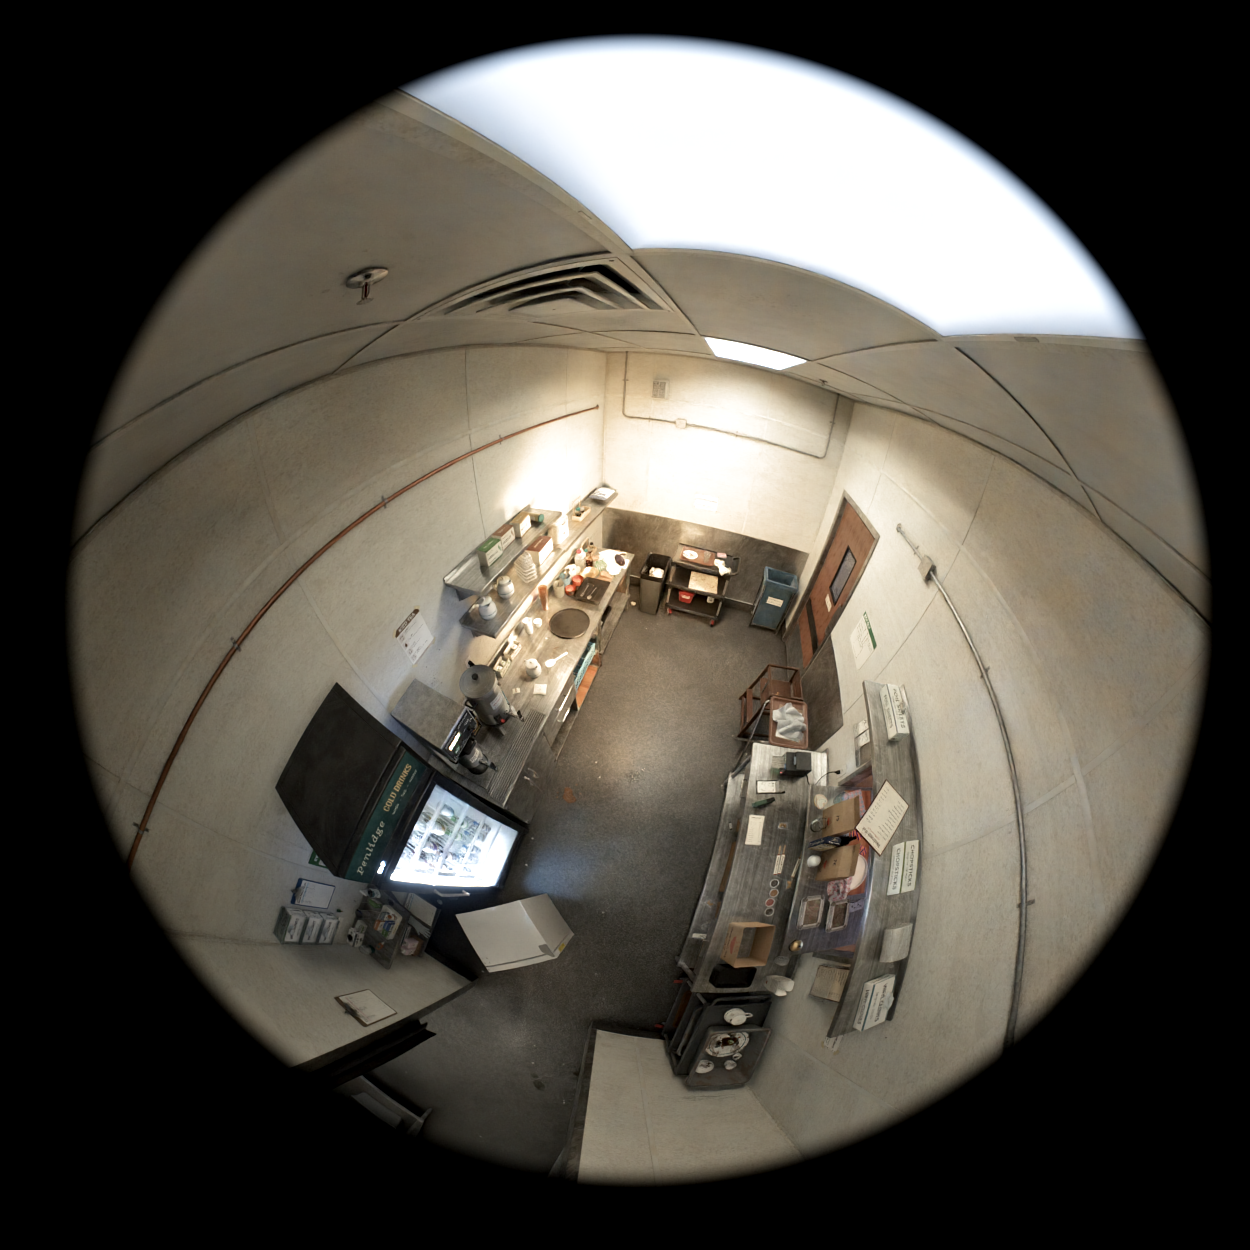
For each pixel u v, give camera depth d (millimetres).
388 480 1009
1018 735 356
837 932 759
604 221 152
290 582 600
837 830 1195
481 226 109
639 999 938
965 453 749
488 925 948
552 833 2155
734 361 2228
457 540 1645
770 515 3378
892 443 1539
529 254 234
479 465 1616
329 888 475
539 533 2049
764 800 1675
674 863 2021
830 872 1014
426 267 161
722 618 4242
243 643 386
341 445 676
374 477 920
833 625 2457
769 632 4098
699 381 2603
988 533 669
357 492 856
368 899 718
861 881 985
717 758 2797
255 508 367
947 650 937
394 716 1227
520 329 941
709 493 3442
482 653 2174
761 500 3298
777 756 1880
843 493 2555
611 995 963
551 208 105
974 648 725
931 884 405
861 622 1951
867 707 1216
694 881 1885
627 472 3545
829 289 241
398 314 302
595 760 2732
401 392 846
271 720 498
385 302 211
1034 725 290
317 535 708
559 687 2273
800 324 527
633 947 1385
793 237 123
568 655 2499
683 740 2939
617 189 80
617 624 4044
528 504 2311
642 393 2848
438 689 1712
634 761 2753
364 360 527
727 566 3674
